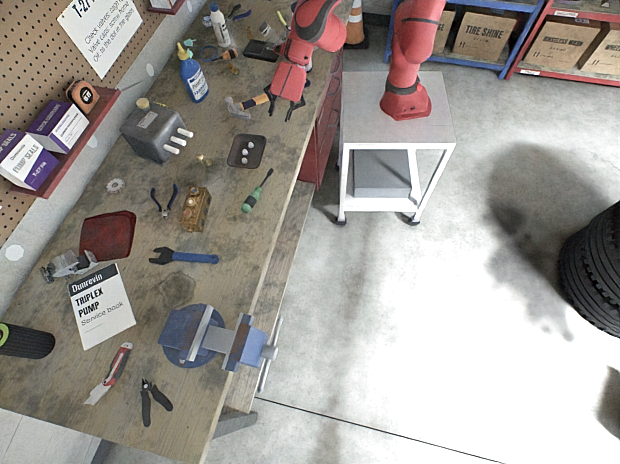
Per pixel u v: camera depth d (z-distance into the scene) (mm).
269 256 1052
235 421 1249
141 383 879
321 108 1609
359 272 1946
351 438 1586
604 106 2483
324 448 1570
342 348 1764
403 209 1896
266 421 1622
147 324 946
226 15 1566
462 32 2437
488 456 1546
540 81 2607
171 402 858
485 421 1608
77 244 1058
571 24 2237
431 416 1621
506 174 2231
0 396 870
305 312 1849
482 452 1554
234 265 1020
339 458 1552
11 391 875
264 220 1086
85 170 1143
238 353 766
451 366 1717
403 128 1434
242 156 1188
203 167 1183
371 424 1610
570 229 2047
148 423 829
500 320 1815
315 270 1956
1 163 790
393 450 1562
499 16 2285
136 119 1126
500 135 2377
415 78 1334
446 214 2105
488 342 1766
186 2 1485
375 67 2705
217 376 884
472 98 2539
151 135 1095
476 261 1965
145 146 1112
